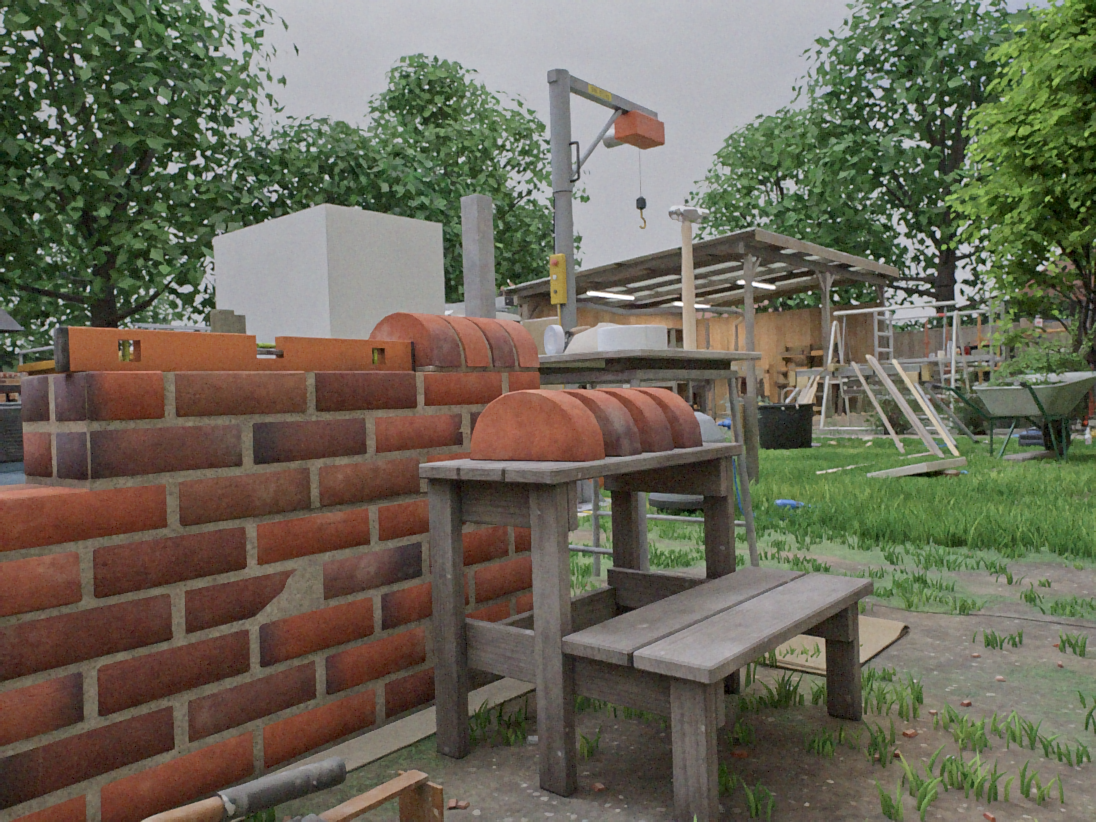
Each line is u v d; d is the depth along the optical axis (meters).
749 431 4.421
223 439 1.218
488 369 1.647
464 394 1.591
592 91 4.351
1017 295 8.900
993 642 1.753
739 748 1.305
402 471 1.470
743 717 1.428
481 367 1.632
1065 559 2.600
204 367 1.241
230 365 1.273
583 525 3.543
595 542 2.503
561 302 4.132
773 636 1.118
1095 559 2.588
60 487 1.124
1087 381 5.675
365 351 1.471
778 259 13.684
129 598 1.116
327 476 1.351
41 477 1.178
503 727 1.419
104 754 1.089
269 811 1.108
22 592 1.019
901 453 6.389
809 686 1.566
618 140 4.682
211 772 1.195
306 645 1.316
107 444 1.096
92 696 1.080
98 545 1.088
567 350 2.120
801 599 1.294
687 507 3.616
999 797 1.133
